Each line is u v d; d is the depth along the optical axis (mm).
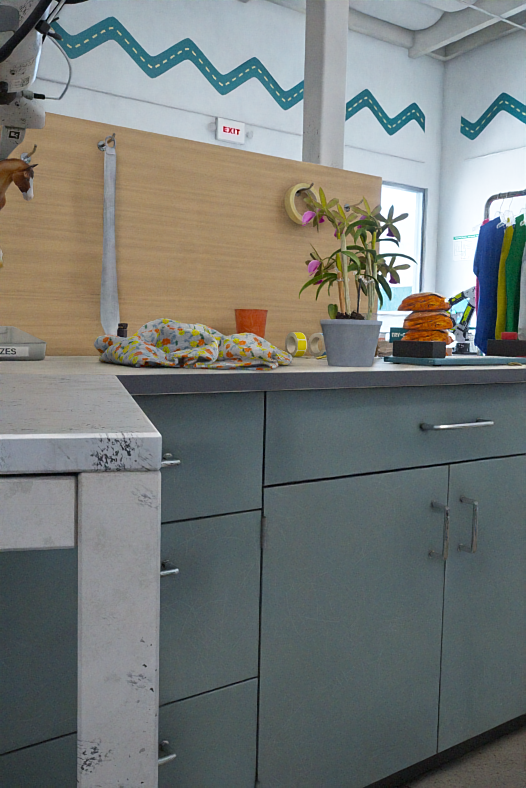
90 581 309
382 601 1356
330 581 1278
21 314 1531
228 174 1793
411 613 1404
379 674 1367
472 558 1498
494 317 3572
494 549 1538
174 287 1732
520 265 3435
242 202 1822
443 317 1738
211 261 1784
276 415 1182
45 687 993
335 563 1281
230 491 1142
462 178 9078
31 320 1544
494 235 3519
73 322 1597
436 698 1467
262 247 1867
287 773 1255
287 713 1244
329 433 1250
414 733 1436
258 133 7741
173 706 1113
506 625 1582
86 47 6613
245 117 7634
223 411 1123
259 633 1202
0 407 396
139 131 1651
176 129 7190
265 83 7742
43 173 1535
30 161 1516
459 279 9159
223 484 1134
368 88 8568
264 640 1204
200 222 1758
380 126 8721
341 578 1292
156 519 314
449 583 1462
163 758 1066
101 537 309
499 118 8623
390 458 1339
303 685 1260
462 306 9134
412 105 8994
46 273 1555
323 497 1253
